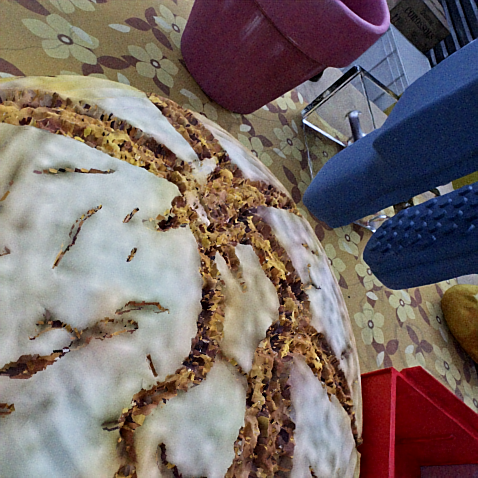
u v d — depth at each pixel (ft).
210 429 0.489
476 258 0.272
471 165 0.232
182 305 0.523
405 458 1.060
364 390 0.883
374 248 0.348
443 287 1.638
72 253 0.476
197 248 0.577
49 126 0.571
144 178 0.584
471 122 0.215
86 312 0.454
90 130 0.594
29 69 0.839
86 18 0.999
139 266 0.511
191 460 0.466
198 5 1.066
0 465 0.381
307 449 0.586
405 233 0.326
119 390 0.444
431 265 0.299
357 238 1.387
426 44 8.969
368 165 0.273
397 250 0.317
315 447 0.599
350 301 1.210
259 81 1.084
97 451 0.419
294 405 0.588
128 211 0.540
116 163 0.572
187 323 0.517
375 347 1.193
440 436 0.966
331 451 0.630
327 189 0.304
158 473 0.444
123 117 0.642
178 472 0.457
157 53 1.114
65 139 0.552
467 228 0.273
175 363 0.488
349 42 0.958
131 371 0.457
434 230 0.302
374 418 0.823
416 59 7.943
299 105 1.509
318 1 0.868
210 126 0.793
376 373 0.881
